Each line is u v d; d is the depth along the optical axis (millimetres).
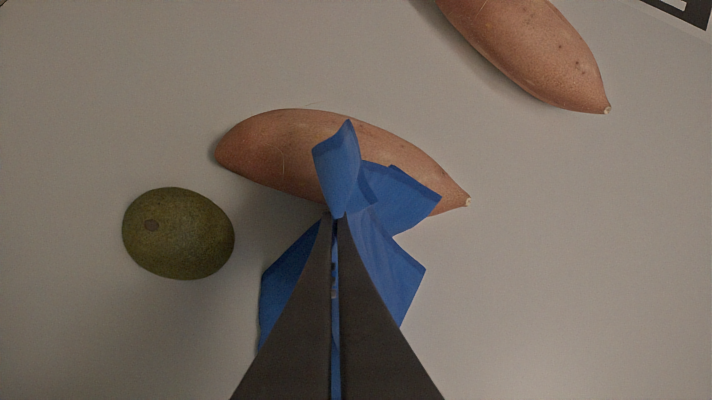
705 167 298
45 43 305
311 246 262
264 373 74
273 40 315
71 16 314
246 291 252
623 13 344
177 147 282
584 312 258
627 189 289
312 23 323
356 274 112
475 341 249
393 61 314
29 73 295
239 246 261
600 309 260
